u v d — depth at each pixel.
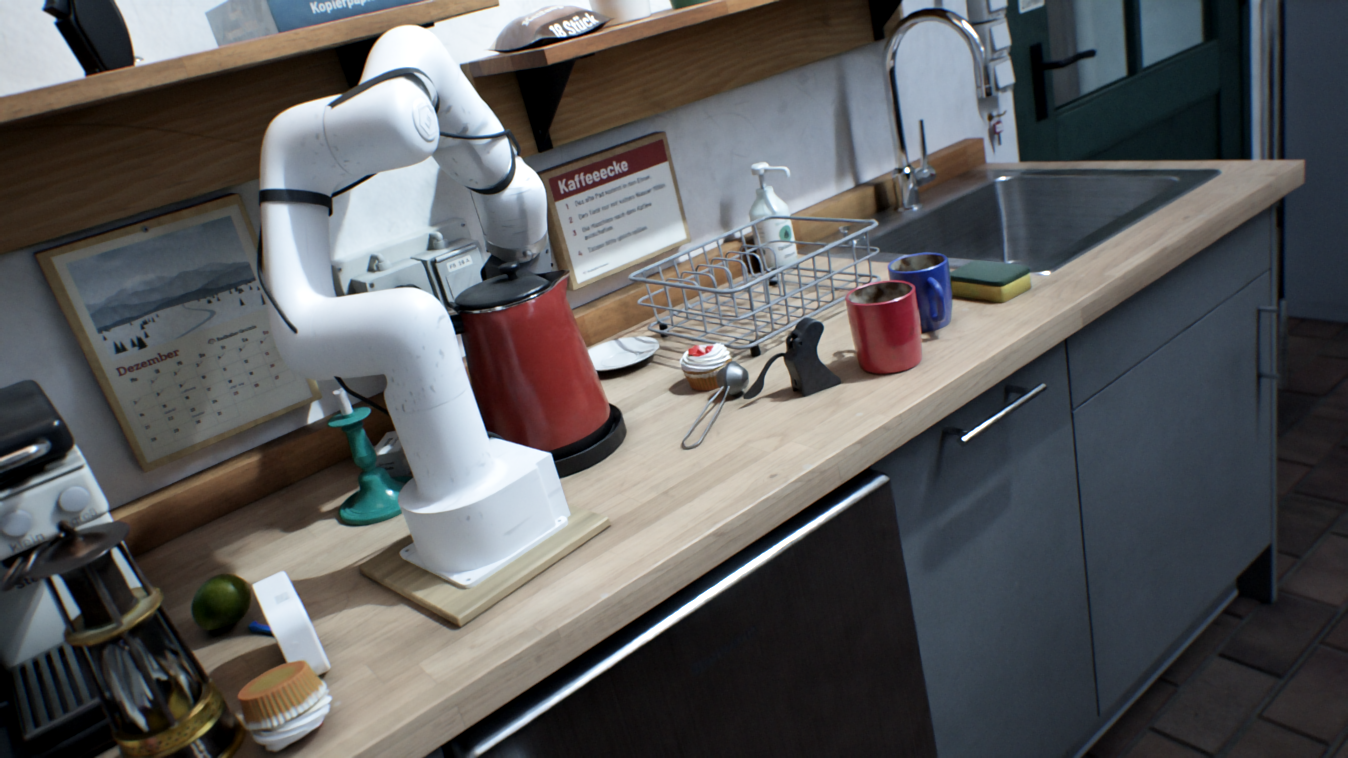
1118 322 1.414
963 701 1.344
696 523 0.973
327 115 0.919
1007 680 1.403
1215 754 1.661
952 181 1.960
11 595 0.914
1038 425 1.336
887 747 1.188
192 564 1.145
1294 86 2.801
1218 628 1.921
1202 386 1.604
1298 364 2.791
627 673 0.921
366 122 0.904
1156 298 1.466
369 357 0.902
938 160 1.956
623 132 1.563
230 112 1.191
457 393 0.928
